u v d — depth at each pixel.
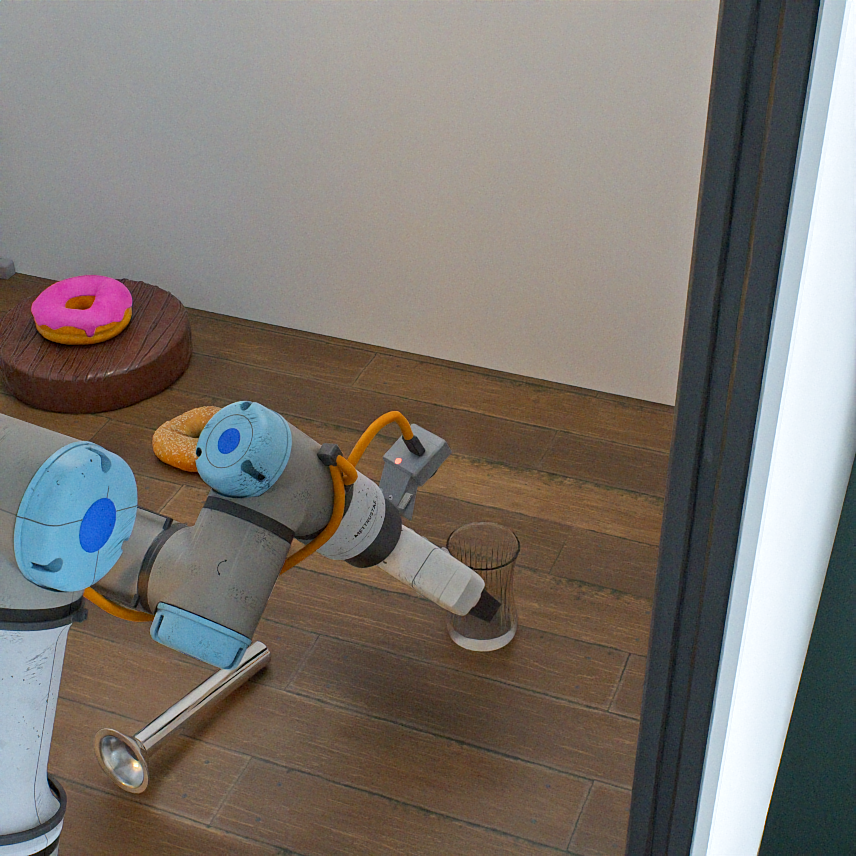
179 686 1.134
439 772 1.061
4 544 0.697
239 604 0.897
